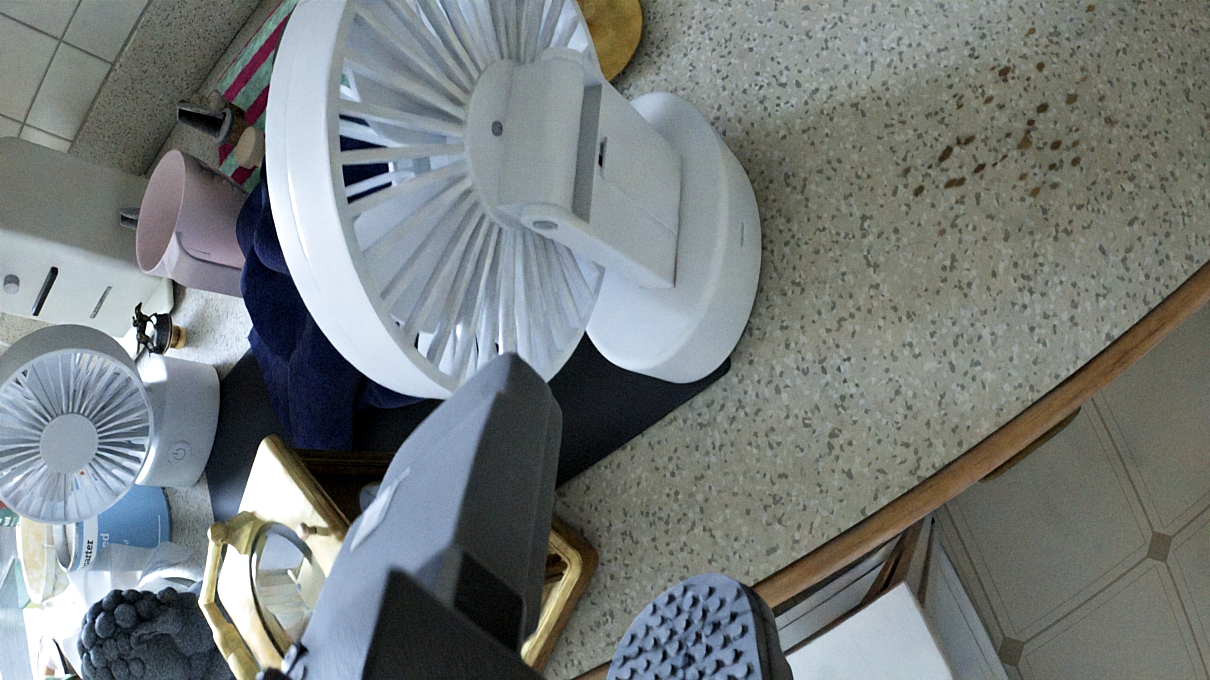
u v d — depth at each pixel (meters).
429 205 0.174
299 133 0.149
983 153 0.263
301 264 0.162
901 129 0.281
